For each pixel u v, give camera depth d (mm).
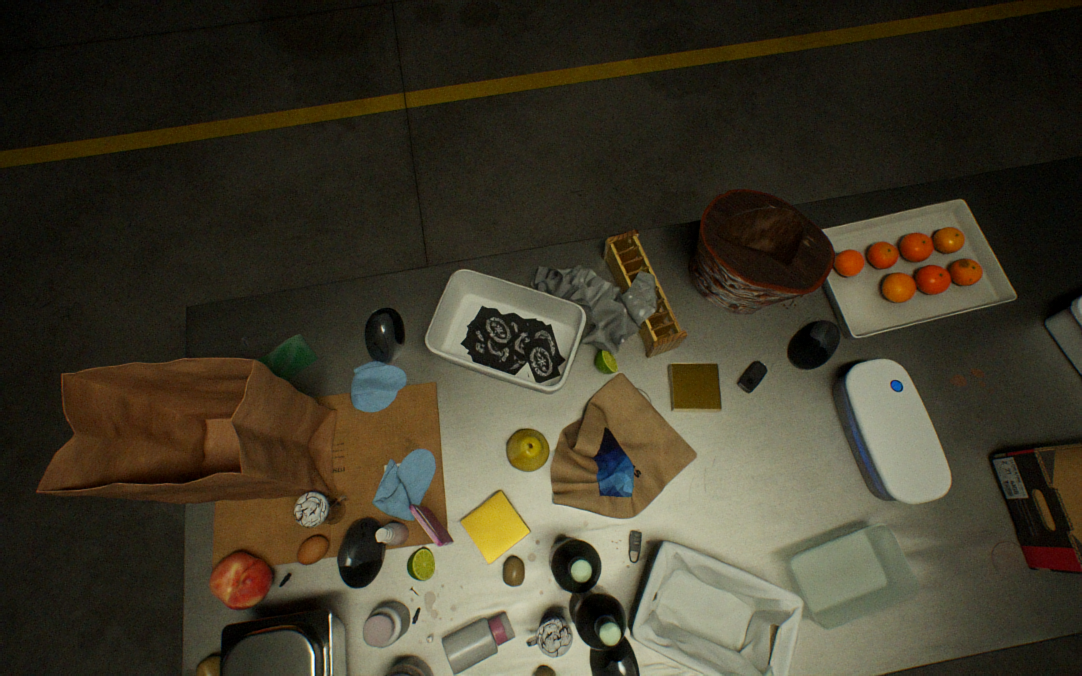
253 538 1057
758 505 1084
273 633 849
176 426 1017
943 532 1070
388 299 1215
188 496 950
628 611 1025
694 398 1122
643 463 1087
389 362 1162
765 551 1058
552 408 1142
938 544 1063
